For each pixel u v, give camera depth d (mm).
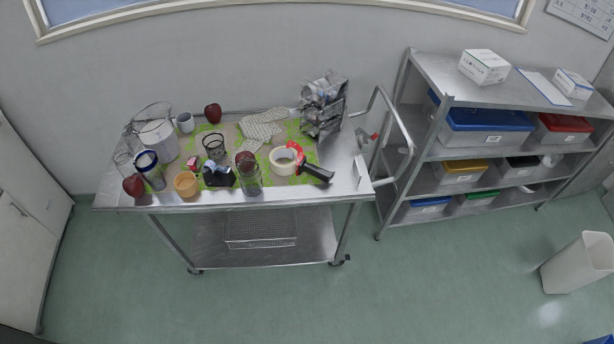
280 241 1420
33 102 1008
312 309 1401
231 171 923
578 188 1773
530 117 1251
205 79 1152
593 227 1740
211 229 1517
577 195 1992
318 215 1620
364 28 1054
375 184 981
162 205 863
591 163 1453
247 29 1003
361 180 992
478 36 1095
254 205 902
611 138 1231
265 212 1615
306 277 1523
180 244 1600
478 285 1482
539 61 1205
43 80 939
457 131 1048
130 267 1457
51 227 1339
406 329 1326
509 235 1720
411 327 1332
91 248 1496
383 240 1697
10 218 969
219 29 983
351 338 1298
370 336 1305
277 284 1486
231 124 1159
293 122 1182
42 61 867
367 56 1162
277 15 975
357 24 1038
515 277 1500
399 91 1237
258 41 1052
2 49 736
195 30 967
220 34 1001
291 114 1219
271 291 1457
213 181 935
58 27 815
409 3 959
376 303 1429
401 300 1439
